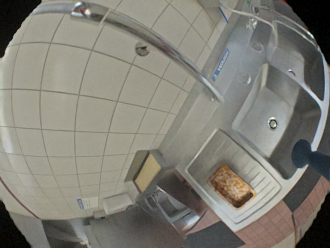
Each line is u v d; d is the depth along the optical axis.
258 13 0.180
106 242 0.495
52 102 0.160
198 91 0.396
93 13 0.058
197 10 0.198
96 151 0.327
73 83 0.176
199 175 0.619
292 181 0.213
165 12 0.175
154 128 0.439
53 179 0.248
